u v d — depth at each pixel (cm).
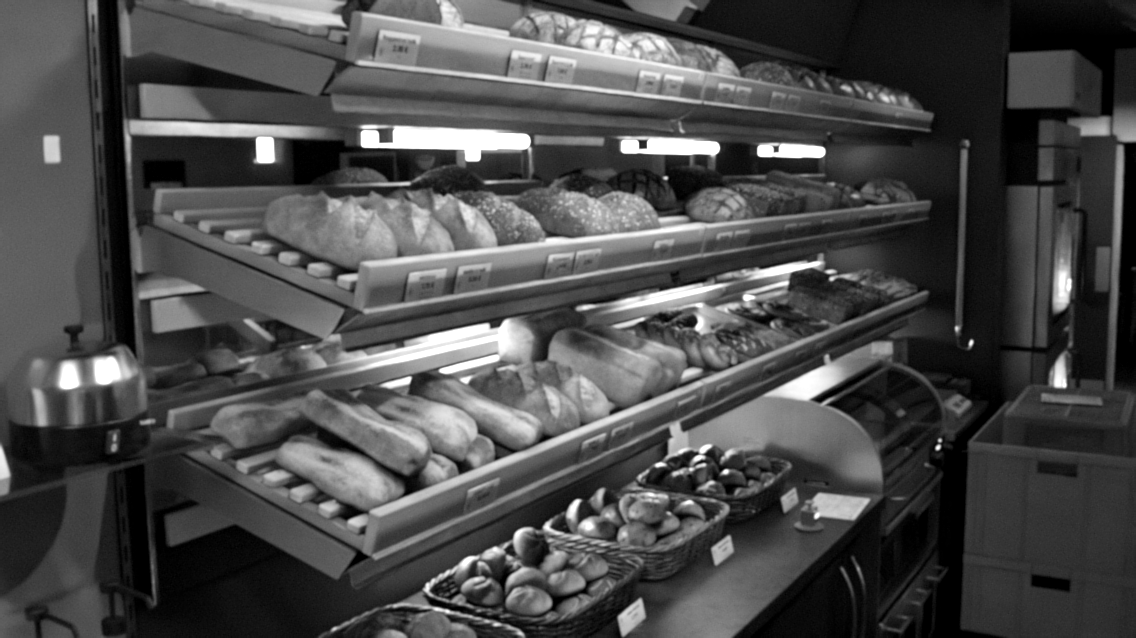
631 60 219.1
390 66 158.9
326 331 160.8
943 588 436.0
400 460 169.5
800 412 332.9
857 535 302.3
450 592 237.1
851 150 464.4
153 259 178.4
